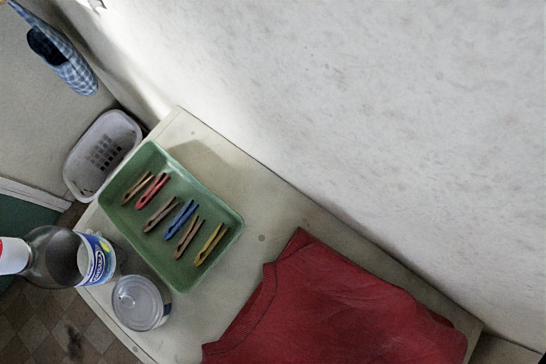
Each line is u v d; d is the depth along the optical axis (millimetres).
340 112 181
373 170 212
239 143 400
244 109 285
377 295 295
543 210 106
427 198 187
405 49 105
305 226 374
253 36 170
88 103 967
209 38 207
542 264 135
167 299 321
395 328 284
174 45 259
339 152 227
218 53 219
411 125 142
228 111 321
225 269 354
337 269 302
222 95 292
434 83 107
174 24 220
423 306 310
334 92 167
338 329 307
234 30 177
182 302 337
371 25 107
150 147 391
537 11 57
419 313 277
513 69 73
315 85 174
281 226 374
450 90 103
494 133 99
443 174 152
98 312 326
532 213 112
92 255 253
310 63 159
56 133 888
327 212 380
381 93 139
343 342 299
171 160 387
